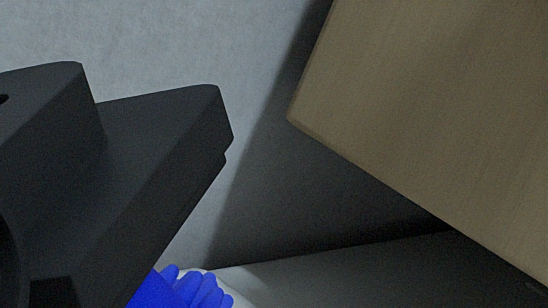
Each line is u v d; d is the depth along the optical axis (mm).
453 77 454
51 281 98
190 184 120
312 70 485
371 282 557
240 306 475
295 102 489
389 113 468
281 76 507
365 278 559
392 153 468
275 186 543
